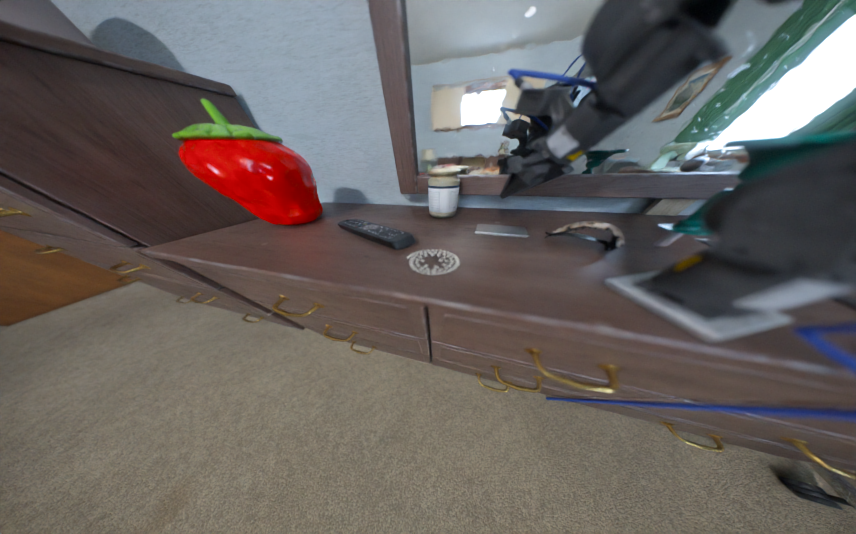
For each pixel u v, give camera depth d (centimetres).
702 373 16.0
